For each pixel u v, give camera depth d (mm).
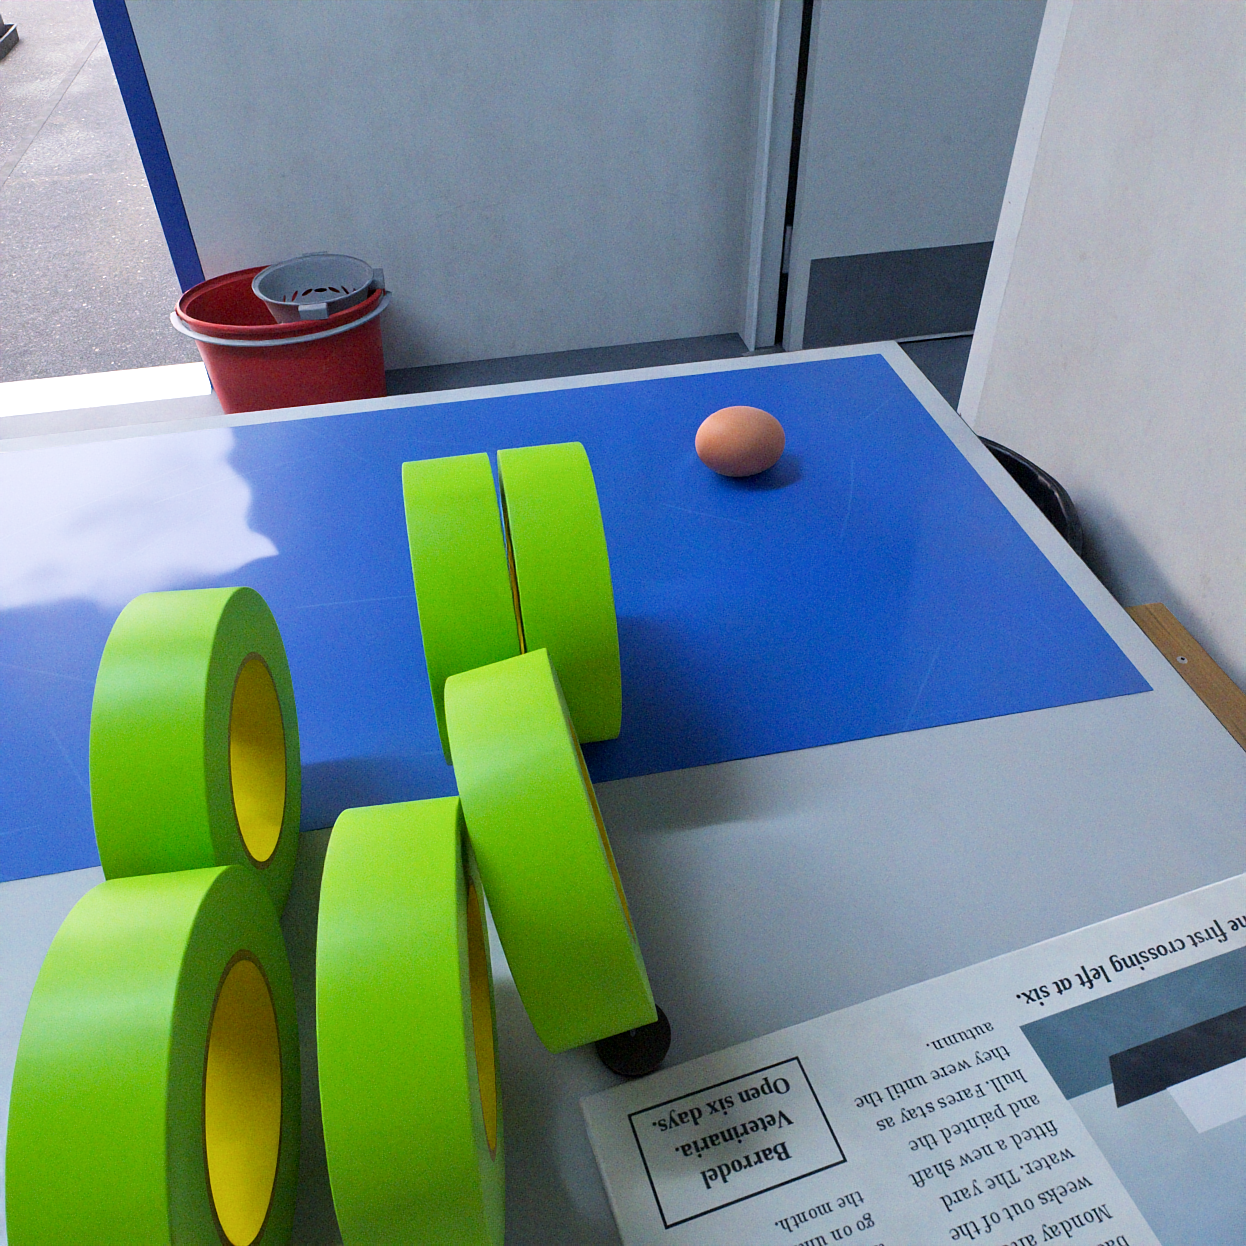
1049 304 1188
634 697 518
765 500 641
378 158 2020
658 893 435
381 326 2237
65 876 445
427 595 400
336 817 466
